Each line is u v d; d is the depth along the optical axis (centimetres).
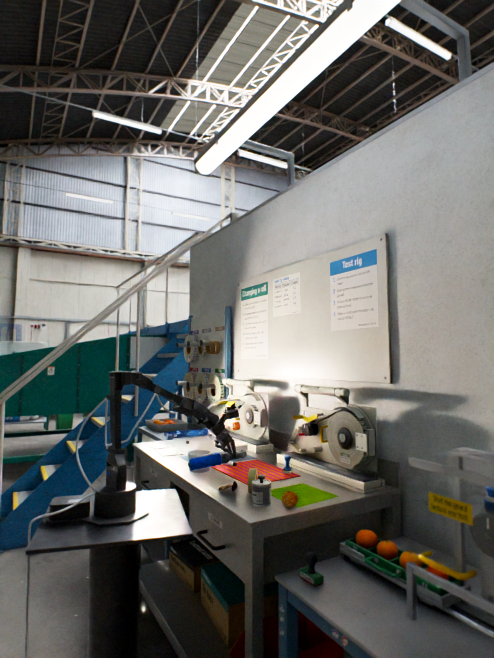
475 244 127.0
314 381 191.3
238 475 159.8
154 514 130.8
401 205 152.5
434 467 88.8
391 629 89.3
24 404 459.5
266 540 121.9
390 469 147.2
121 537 113.5
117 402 132.3
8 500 348.3
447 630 88.6
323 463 163.2
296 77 146.9
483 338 123.5
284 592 110.1
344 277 174.8
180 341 435.9
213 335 278.1
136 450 218.6
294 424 202.9
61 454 371.5
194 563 197.0
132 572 126.3
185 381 299.4
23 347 786.3
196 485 148.3
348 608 97.3
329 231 187.0
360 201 170.9
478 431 123.5
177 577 206.8
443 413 133.8
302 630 156.5
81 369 492.0
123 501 126.6
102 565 122.7
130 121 909.2
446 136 137.2
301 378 199.8
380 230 160.8
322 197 192.3
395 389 151.1
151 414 344.5
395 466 145.4
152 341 537.2
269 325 223.6
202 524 147.9
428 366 139.6
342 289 175.5
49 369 474.6
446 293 135.0
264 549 121.3
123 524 122.2
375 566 107.8
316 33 134.0
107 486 132.7
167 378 353.7
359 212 171.1
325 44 132.0
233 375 259.9
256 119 172.3
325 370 182.6
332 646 137.8
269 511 122.8
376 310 158.6
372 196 165.2
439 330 136.6
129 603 124.6
